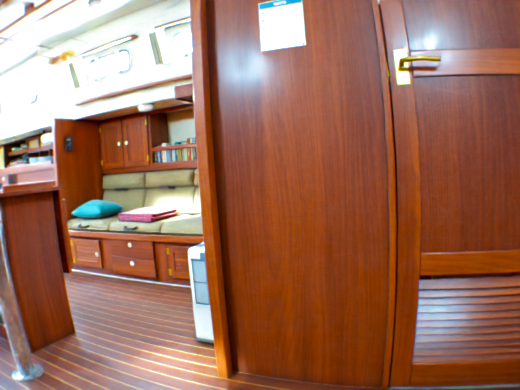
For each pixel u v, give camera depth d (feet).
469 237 3.084
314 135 3.565
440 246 3.202
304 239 3.714
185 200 9.248
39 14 6.730
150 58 7.989
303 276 3.757
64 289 5.191
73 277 8.417
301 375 3.883
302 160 3.638
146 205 9.707
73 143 9.508
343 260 3.580
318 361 3.787
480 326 3.102
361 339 3.579
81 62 8.768
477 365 3.087
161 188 9.395
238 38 3.756
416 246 3.272
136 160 9.977
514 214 2.886
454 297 3.199
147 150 9.787
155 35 7.248
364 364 3.588
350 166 3.463
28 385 3.572
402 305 3.368
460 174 3.070
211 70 3.915
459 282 3.166
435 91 3.077
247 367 4.143
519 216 2.866
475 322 3.108
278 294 3.886
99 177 10.475
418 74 3.100
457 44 2.931
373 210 3.420
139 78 8.254
